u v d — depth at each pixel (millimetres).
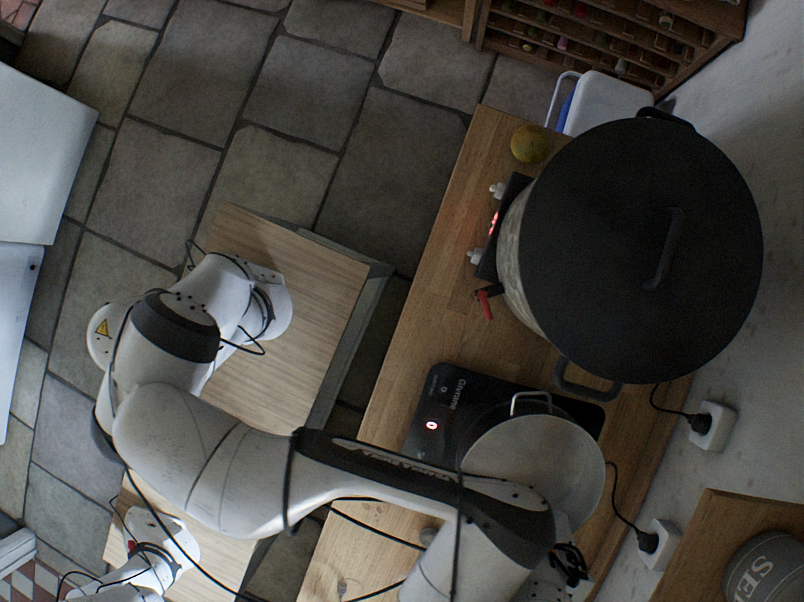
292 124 2022
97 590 771
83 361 1910
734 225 671
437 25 2066
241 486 409
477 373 998
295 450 437
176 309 525
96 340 563
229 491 406
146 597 785
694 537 454
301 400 1171
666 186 668
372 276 1312
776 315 797
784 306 782
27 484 1837
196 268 831
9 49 2017
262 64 2053
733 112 1225
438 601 403
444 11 1946
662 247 655
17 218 1656
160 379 499
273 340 1187
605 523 1017
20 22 2091
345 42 2059
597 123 1671
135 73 2051
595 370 662
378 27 2066
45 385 1895
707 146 695
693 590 445
